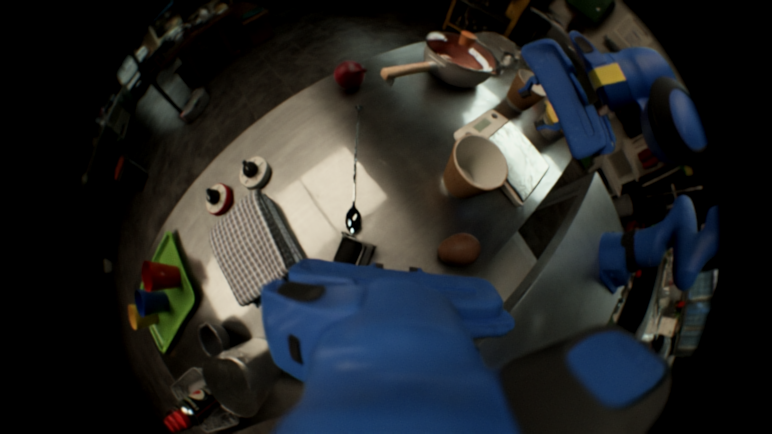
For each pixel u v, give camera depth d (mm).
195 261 345
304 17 1514
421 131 447
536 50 191
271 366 285
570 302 407
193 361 294
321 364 67
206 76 1227
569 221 463
